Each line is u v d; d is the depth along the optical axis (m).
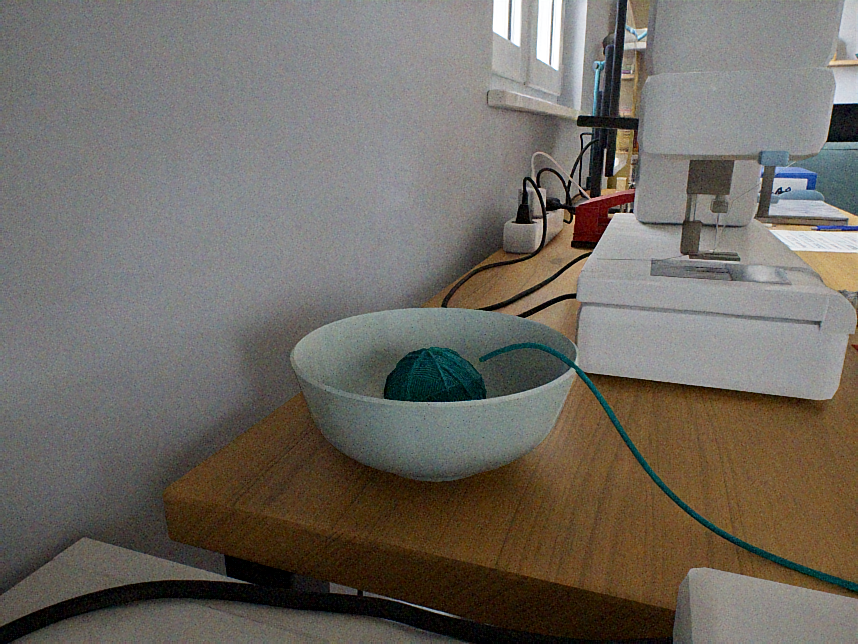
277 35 0.436
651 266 0.444
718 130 0.362
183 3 0.350
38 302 0.283
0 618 0.251
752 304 0.382
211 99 0.379
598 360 0.426
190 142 0.365
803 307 0.373
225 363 0.416
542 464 0.326
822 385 0.381
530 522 0.278
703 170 0.412
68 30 0.285
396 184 0.661
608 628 0.238
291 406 0.398
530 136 1.317
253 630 0.244
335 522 0.278
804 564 0.250
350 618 0.250
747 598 0.163
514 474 0.317
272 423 0.375
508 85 1.423
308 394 0.290
